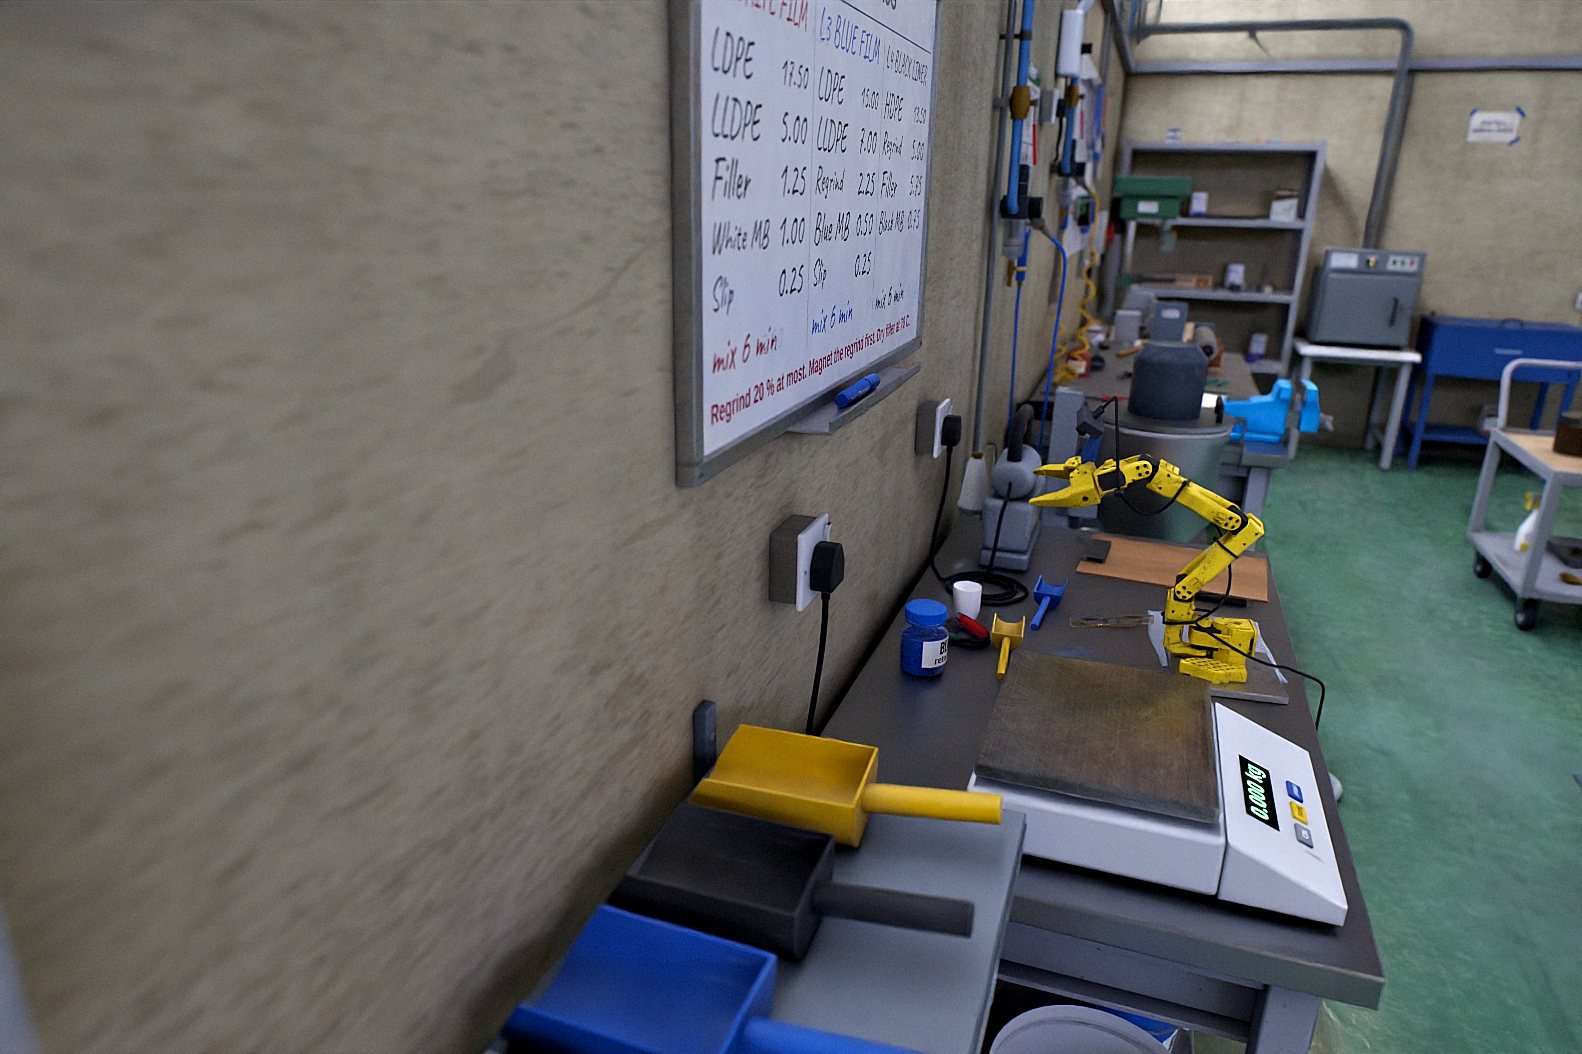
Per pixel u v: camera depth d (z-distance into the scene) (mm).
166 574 393
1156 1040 1375
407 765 546
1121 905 982
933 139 1468
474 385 560
